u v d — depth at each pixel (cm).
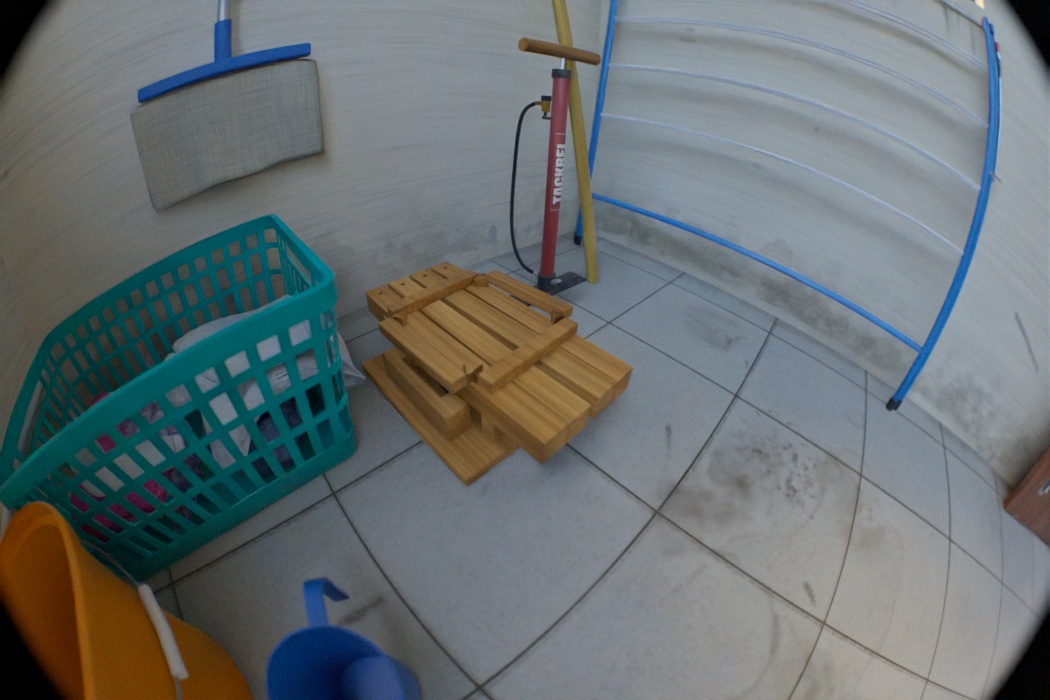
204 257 45.0
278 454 37.9
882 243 53.1
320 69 44.0
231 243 48.1
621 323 75.1
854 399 57.1
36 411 15.7
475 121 72.4
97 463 14.7
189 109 29.5
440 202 77.5
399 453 46.9
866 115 43.5
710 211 84.9
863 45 34.5
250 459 31.3
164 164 30.8
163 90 23.9
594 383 44.7
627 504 42.3
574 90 60.4
